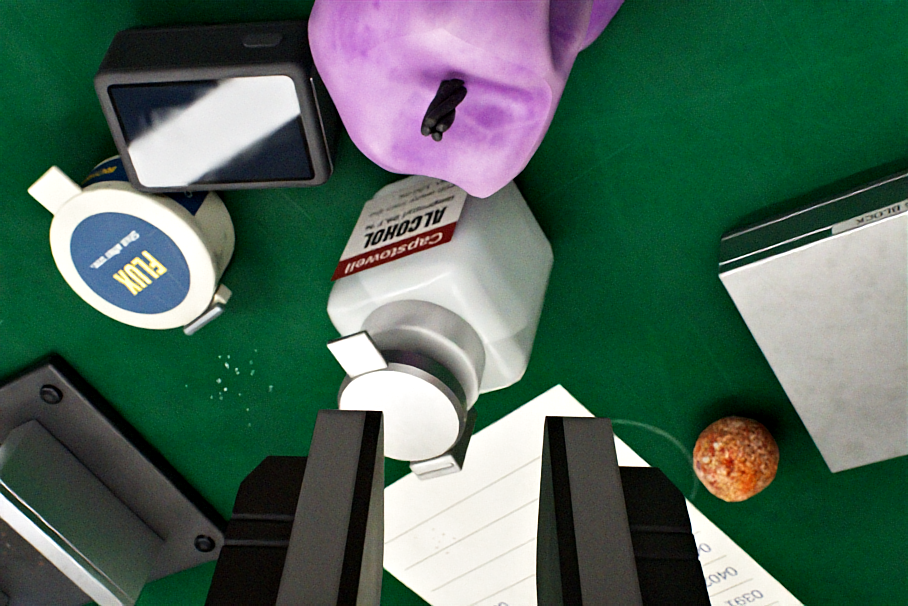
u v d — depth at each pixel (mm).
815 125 413
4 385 567
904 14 384
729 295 463
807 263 419
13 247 522
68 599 663
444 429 386
